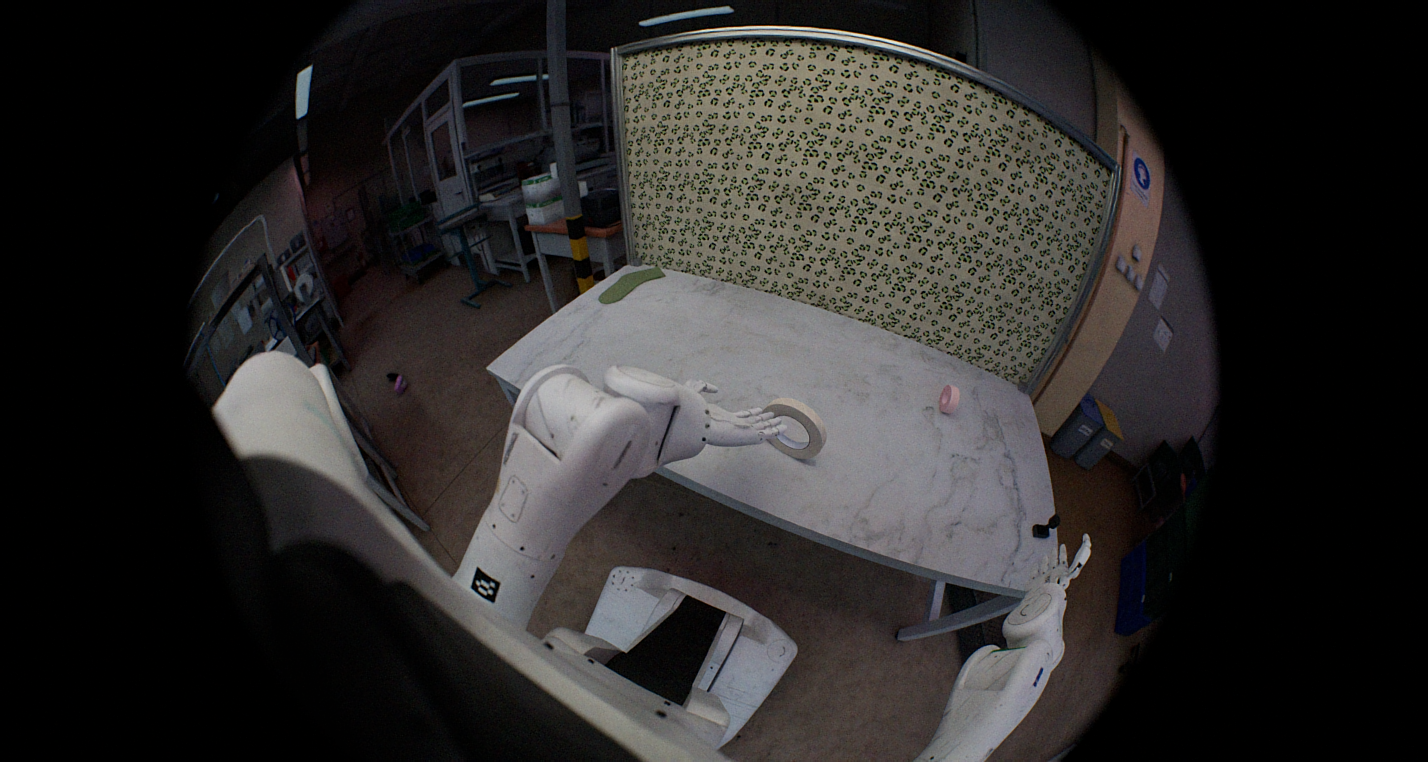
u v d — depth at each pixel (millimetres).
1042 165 347
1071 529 910
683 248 1090
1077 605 558
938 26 1101
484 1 1237
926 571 429
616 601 712
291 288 508
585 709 76
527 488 212
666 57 631
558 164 1159
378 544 61
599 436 214
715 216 955
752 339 868
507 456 228
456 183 2394
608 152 3725
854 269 854
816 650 859
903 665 746
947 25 865
